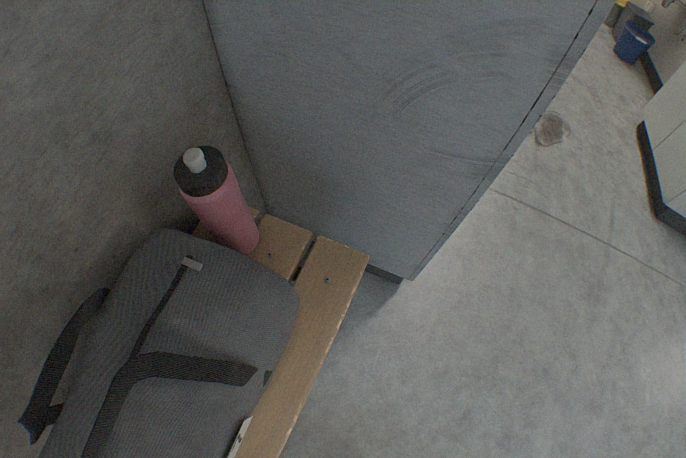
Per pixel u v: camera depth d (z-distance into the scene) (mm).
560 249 1011
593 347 857
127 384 207
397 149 462
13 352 261
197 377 257
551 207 1086
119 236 395
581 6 186
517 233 1038
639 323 880
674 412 721
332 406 816
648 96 1493
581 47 215
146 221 440
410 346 885
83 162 296
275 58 397
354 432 785
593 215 1074
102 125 301
